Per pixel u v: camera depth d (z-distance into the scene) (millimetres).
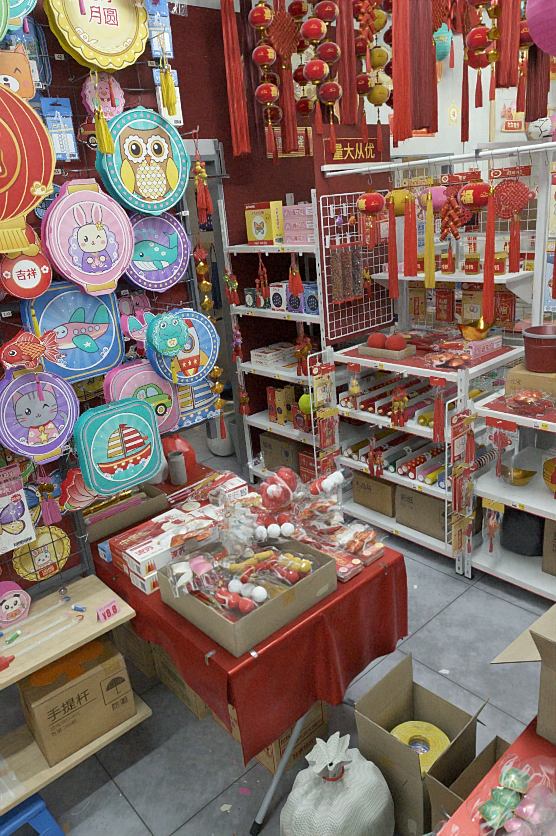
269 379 4288
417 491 3205
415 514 3253
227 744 2239
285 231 3394
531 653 1298
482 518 3207
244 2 3262
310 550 1895
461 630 2694
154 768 2171
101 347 1900
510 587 2945
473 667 2482
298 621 1731
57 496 2001
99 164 1769
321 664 1824
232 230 3833
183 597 1753
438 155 5047
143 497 2560
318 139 2998
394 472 3248
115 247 1806
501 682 2395
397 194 3023
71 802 2075
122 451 1835
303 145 4075
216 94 3570
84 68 1795
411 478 3164
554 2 1485
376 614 1968
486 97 5335
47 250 1713
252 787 2065
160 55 1857
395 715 2019
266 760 2102
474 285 3224
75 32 1615
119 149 1755
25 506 1854
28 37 1610
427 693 2024
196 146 1878
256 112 3429
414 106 2503
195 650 1677
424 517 3210
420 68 2450
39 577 2014
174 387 2040
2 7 1401
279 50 3100
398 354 3048
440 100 4930
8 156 1537
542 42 1574
